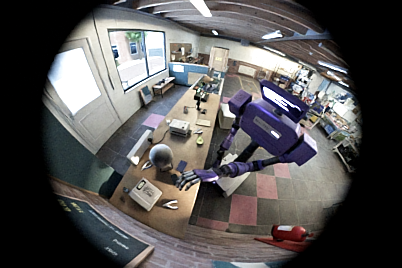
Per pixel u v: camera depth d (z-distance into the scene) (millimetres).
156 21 2135
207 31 4891
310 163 2003
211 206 1373
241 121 919
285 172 1835
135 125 2435
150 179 768
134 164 837
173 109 1493
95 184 518
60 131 284
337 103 3586
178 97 3605
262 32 2512
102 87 1553
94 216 241
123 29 1437
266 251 400
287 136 597
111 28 1190
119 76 1910
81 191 396
